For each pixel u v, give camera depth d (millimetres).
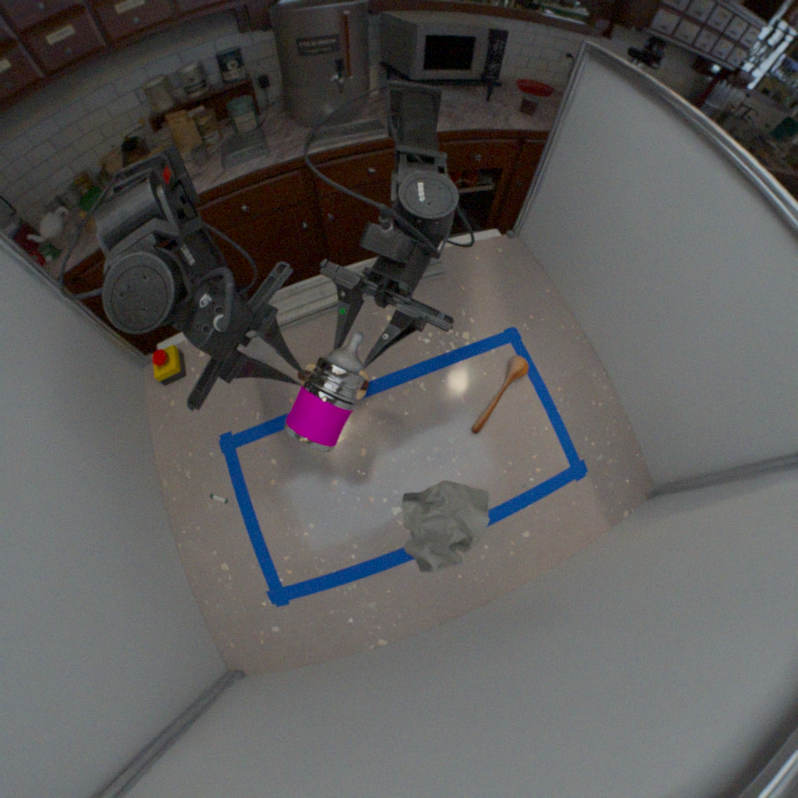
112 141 897
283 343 341
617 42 1006
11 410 283
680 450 570
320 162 1024
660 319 536
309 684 462
